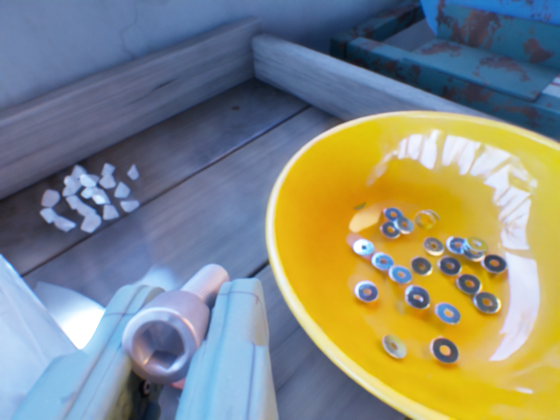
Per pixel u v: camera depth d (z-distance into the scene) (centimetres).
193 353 7.0
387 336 24.1
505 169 28.8
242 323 7.4
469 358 23.5
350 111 45.1
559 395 18.5
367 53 58.4
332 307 25.5
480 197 30.4
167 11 49.7
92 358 6.9
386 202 32.9
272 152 43.6
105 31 45.6
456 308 25.3
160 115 49.3
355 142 30.6
